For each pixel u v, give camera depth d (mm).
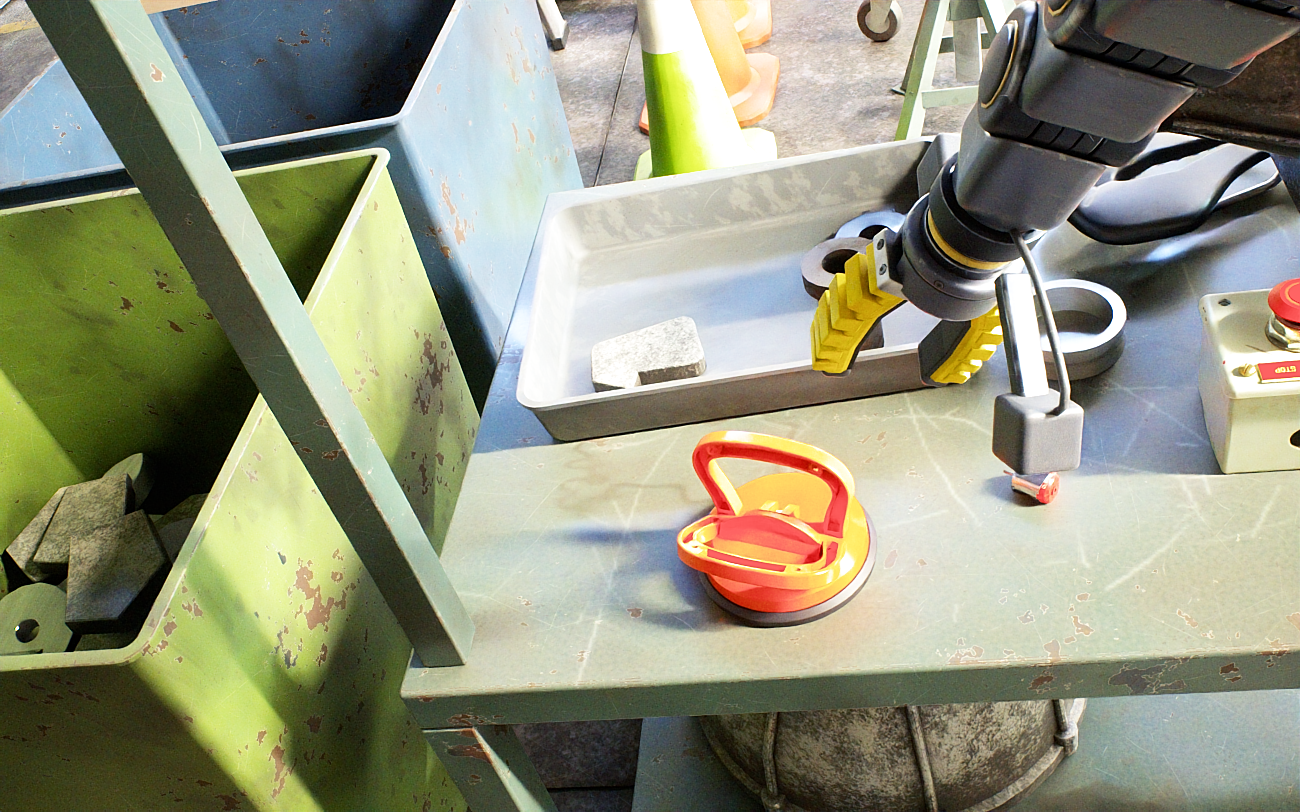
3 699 768
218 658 797
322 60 1742
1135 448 779
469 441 1278
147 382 1340
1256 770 1013
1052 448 417
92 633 1104
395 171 1206
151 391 1349
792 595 729
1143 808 1011
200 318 1270
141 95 510
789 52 2412
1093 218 887
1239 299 746
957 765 991
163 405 1361
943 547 757
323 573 945
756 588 736
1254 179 950
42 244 1228
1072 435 416
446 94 1284
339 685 957
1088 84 360
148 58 513
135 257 1226
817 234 1028
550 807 915
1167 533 725
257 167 1218
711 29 2201
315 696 919
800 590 729
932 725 981
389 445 1081
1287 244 887
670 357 926
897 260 490
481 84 1398
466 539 861
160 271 1235
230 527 822
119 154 532
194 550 768
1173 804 1008
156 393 1350
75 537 1182
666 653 747
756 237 1046
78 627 1100
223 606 807
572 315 1023
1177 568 706
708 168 2029
